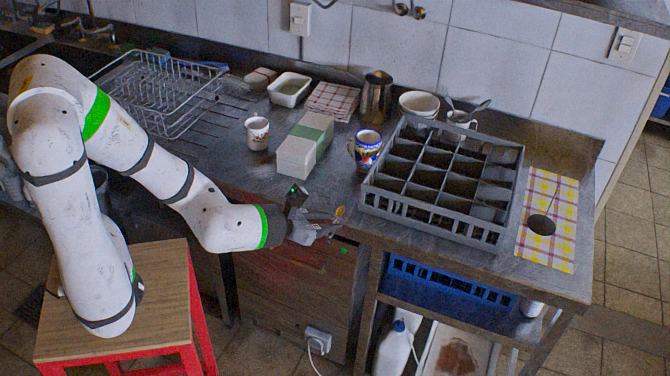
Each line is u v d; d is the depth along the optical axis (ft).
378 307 7.214
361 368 6.030
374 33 5.534
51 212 2.459
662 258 8.121
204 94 6.068
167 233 6.536
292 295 5.787
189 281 4.365
